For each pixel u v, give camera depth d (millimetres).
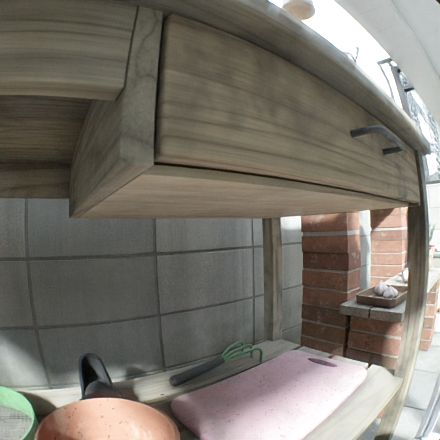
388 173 324
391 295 689
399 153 370
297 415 380
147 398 494
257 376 550
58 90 122
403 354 458
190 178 184
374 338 695
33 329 607
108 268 758
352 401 418
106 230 761
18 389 539
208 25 163
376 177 295
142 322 803
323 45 200
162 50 149
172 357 850
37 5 97
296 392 461
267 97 189
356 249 838
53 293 656
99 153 189
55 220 675
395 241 1190
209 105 159
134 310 793
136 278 805
